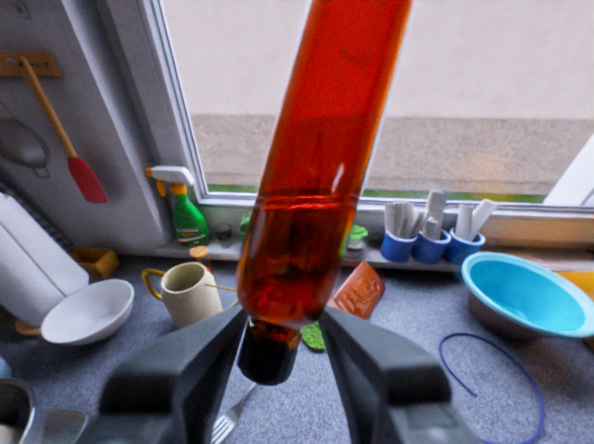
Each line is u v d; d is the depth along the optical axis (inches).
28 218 16.21
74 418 13.00
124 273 23.75
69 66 15.72
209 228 26.60
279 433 13.13
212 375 3.82
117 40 16.88
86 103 17.04
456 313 19.85
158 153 21.73
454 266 22.58
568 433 13.18
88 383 15.24
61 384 15.18
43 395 14.66
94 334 15.61
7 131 16.16
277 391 14.89
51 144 19.13
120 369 2.42
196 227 22.92
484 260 20.26
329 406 14.22
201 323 3.81
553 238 23.10
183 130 20.13
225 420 13.50
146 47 16.37
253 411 13.99
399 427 2.19
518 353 16.99
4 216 14.66
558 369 16.07
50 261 17.36
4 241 14.74
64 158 19.79
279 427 13.36
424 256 22.09
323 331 4.86
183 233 23.17
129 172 20.11
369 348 2.92
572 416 13.84
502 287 20.45
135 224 23.54
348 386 3.72
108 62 17.04
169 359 2.61
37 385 15.13
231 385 15.17
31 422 10.34
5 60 15.40
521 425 13.47
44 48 15.22
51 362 16.35
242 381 15.37
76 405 14.22
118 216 23.09
